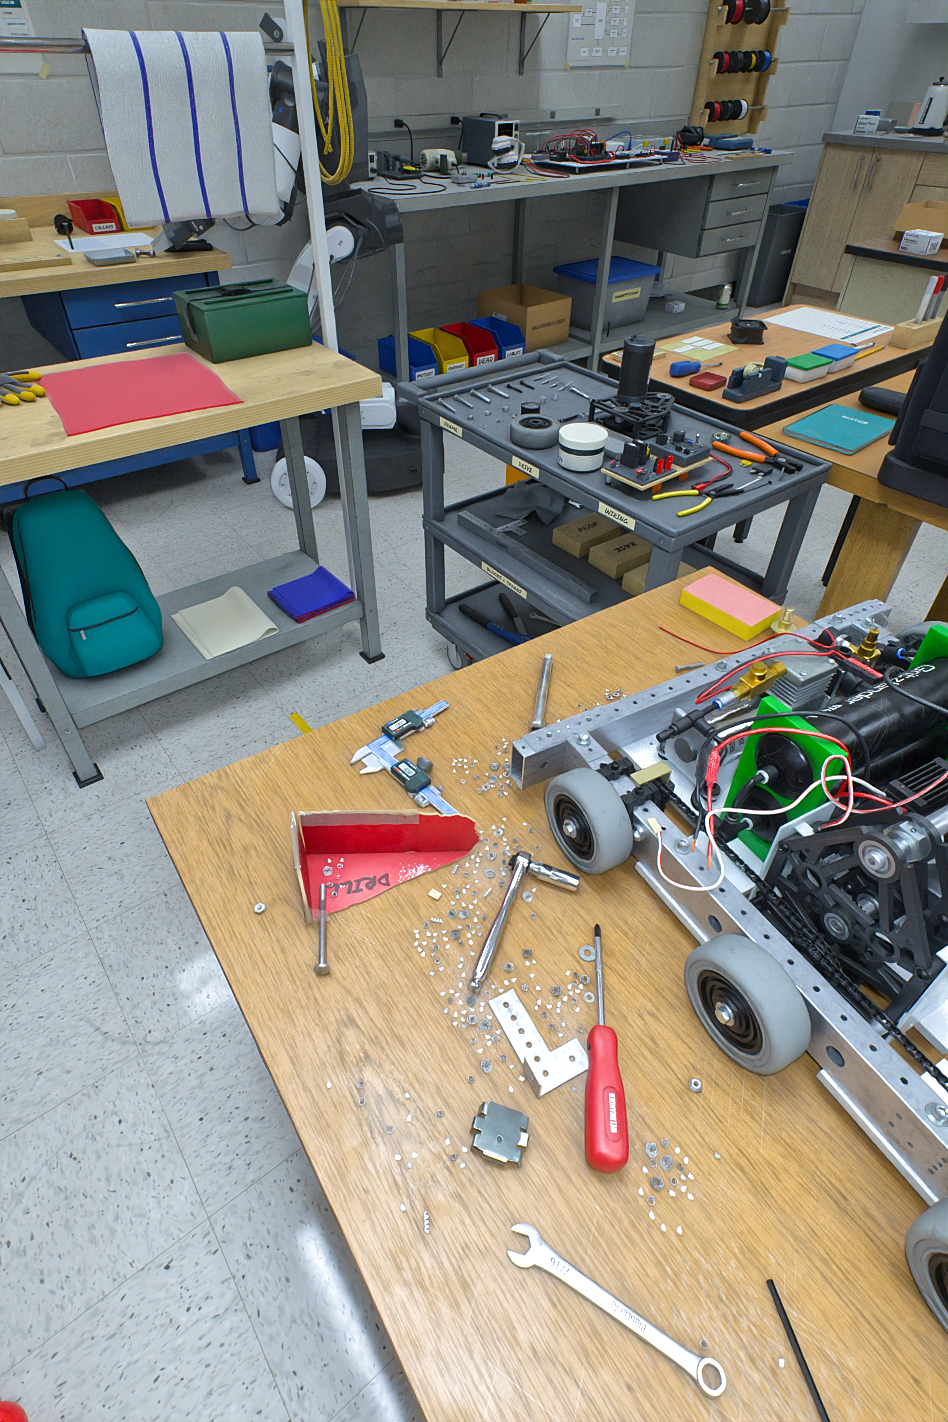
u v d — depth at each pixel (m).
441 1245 0.522
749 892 0.716
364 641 2.150
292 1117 0.581
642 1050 0.622
